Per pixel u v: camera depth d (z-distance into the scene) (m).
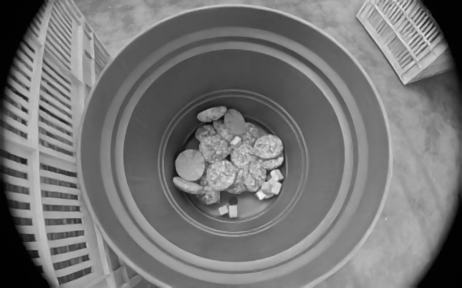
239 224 0.563
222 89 0.588
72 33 0.383
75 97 0.347
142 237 0.310
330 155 0.441
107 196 0.315
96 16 0.906
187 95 0.546
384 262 0.603
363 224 0.279
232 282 0.285
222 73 0.531
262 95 0.588
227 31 0.436
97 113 0.335
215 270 0.314
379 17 0.814
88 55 0.432
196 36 0.429
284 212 0.510
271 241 0.396
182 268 0.294
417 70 0.732
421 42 0.669
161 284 0.237
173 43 0.418
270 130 0.687
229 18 0.409
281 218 0.488
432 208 0.657
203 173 0.626
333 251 0.282
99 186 0.307
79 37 0.406
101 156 0.337
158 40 0.392
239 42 0.462
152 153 0.495
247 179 0.592
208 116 0.594
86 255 0.266
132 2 0.934
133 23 0.888
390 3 0.732
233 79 0.554
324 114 0.455
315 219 0.376
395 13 0.730
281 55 0.460
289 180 0.607
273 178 0.649
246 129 0.691
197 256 0.333
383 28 0.818
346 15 0.937
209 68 0.507
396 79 0.827
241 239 0.443
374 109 0.338
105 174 0.332
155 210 0.401
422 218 0.647
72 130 0.313
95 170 0.312
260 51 0.466
